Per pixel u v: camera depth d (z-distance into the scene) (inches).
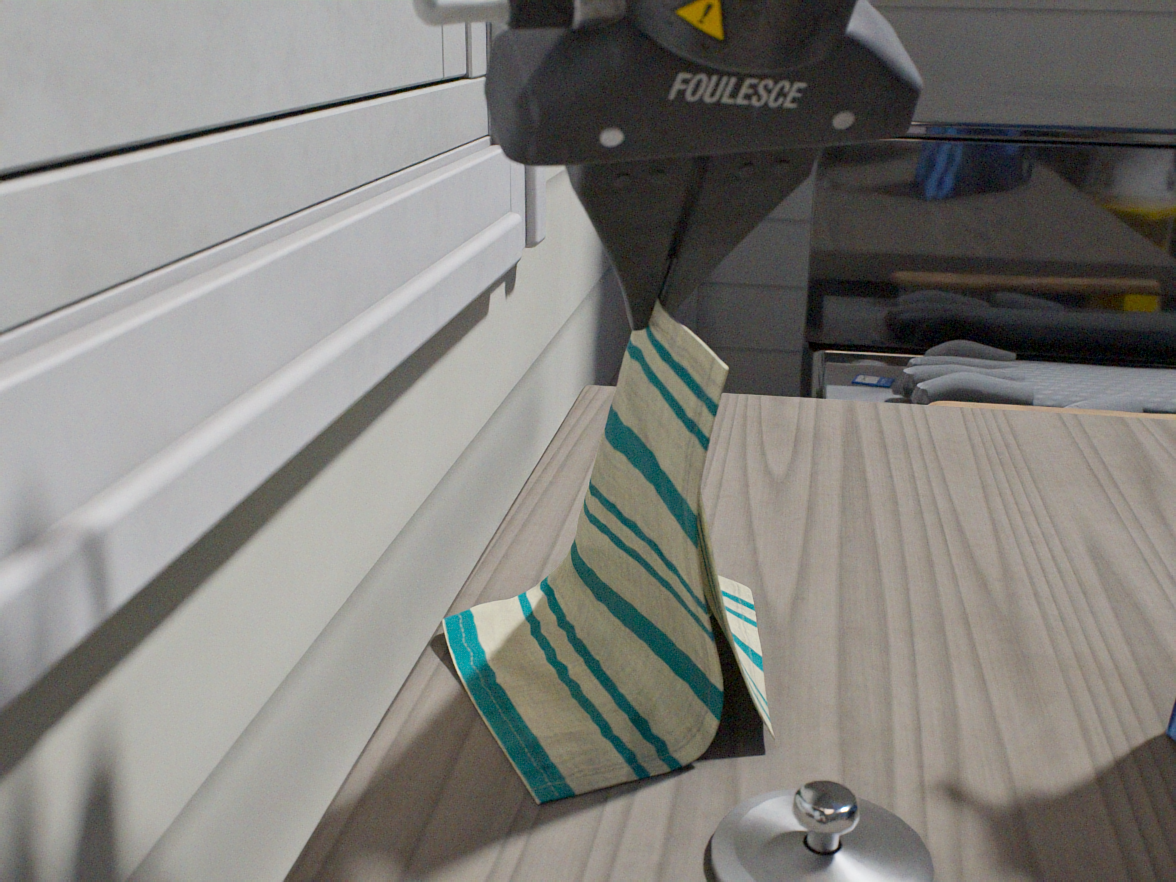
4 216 10.51
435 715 17.85
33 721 11.40
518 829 15.40
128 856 13.27
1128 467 27.62
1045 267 40.49
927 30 75.98
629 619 18.17
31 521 10.48
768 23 10.45
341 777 19.85
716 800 15.99
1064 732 17.51
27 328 10.90
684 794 16.11
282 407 14.91
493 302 27.79
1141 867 14.73
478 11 10.78
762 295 83.39
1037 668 19.21
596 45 11.12
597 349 42.81
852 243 41.32
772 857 14.45
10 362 10.54
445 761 16.77
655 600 17.26
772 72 10.97
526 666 19.08
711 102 11.65
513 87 11.50
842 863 14.32
